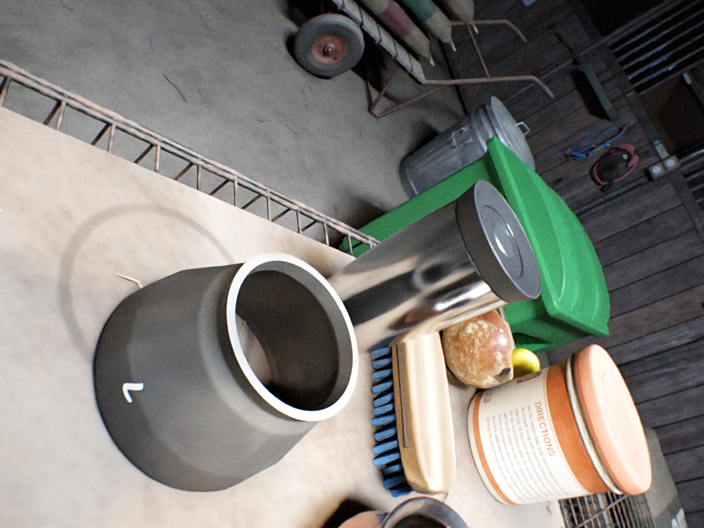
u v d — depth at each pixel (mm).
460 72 4438
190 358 231
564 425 467
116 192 318
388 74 3218
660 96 3356
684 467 2625
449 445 411
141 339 246
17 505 206
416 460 377
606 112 3359
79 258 280
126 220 316
